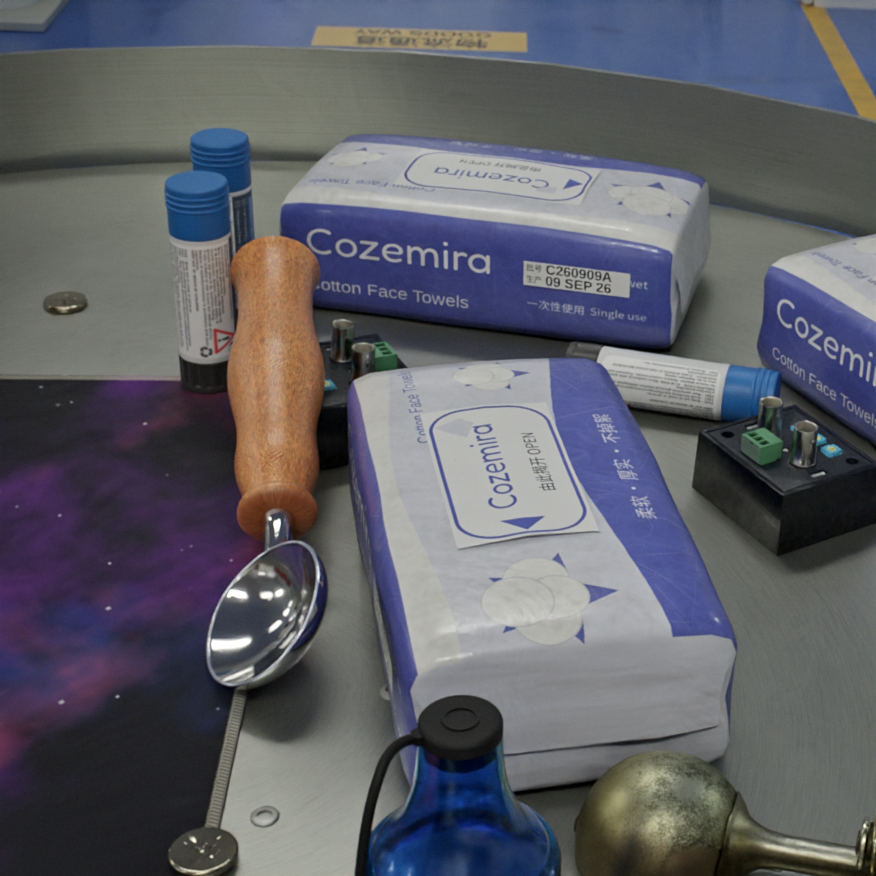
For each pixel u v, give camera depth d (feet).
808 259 2.597
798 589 2.178
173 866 1.670
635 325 2.690
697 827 1.667
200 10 11.853
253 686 1.882
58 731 1.844
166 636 2.000
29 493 2.247
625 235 2.647
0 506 2.216
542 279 2.674
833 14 12.752
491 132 3.363
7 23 11.162
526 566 1.819
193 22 11.605
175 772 1.800
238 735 1.861
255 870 1.694
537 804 1.802
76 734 1.842
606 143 3.336
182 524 2.206
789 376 2.613
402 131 3.375
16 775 1.781
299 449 2.122
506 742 1.758
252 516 2.069
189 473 2.314
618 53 11.593
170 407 2.466
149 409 2.458
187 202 2.369
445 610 1.755
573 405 2.134
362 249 2.703
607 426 2.095
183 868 1.666
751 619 2.115
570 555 1.840
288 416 2.158
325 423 2.322
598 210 2.690
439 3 12.362
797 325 2.567
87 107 3.245
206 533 2.192
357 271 2.723
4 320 2.686
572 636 1.739
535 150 2.902
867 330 2.437
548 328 2.716
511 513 1.895
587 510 1.909
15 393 2.474
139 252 2.937
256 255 2.410
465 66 3.306
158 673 1.940
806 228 3.214
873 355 2.428
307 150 3.375
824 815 1.815
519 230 2.657
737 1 12.897
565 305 2.690
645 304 2.671
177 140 3.319
